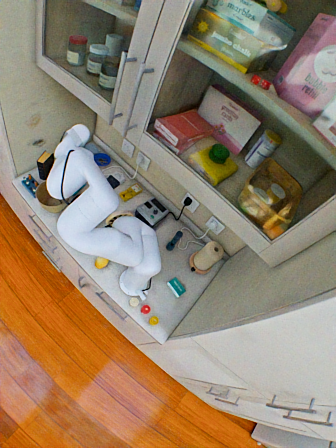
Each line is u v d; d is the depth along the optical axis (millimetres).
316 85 364
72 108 992
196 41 407
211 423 1433
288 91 390
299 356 402
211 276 1140
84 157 519
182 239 1191
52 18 554
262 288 523
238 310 542
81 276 1176
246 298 561
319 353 359
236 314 532
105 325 1580
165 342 922
